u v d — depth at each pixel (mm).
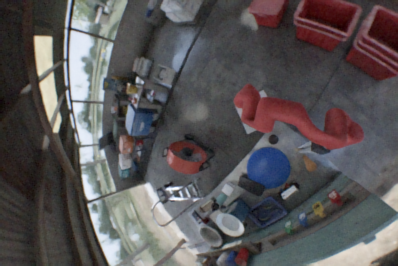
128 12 2060
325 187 452
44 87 1043
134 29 2527
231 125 1703
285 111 310
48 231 559
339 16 426
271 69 1218
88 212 2226
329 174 454
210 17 1640
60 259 499
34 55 482
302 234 368
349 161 713
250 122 450
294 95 1093
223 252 684
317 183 503
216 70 1750
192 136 2187
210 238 1124
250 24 1244
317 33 630
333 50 676
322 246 229
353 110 656
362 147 608
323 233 269
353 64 557
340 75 693
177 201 2830
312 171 527
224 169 1849
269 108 344
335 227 238
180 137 2471
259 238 639
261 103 365
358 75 553
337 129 202
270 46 1156
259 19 1047
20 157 496
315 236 294
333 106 807
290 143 618
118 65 2985
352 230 166
